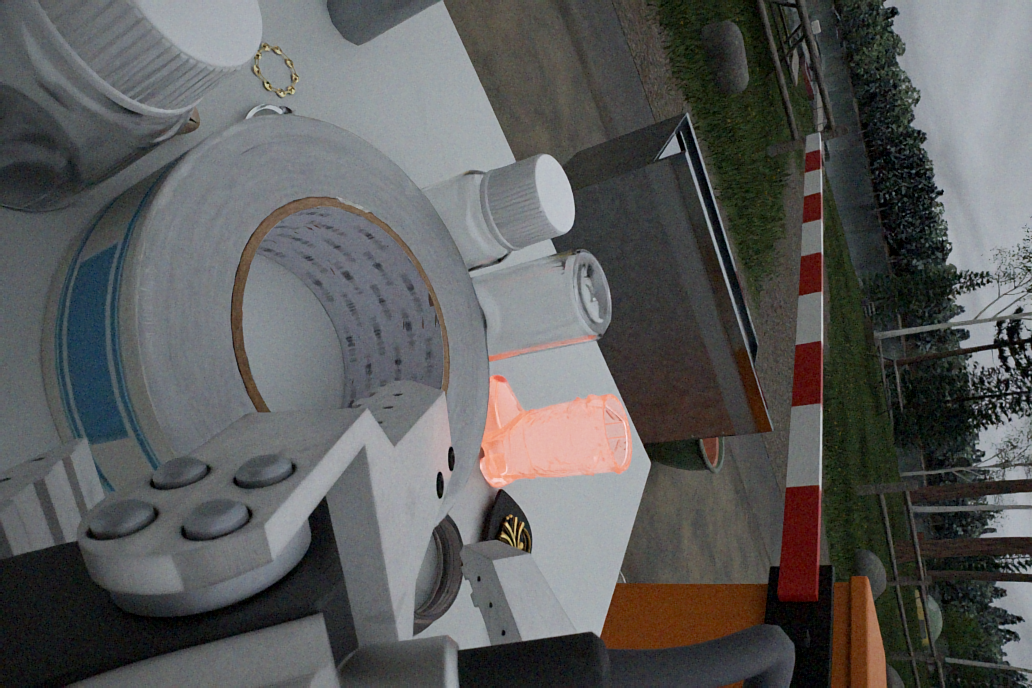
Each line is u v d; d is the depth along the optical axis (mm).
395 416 114
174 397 138
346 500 87
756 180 6727
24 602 61
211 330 148
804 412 1803
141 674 51
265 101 232
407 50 311
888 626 12823
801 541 1449
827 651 1231
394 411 117
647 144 1596
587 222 1534
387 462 93
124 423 140
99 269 147
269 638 55
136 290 134
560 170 238
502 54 2514
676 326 1606
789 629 1271
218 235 153
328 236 209
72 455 113
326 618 60
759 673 65
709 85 5572
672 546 3225
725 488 4182
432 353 223
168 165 158
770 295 6647
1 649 55
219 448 76
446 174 323
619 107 3591
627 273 1572
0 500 93
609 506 421
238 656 53
